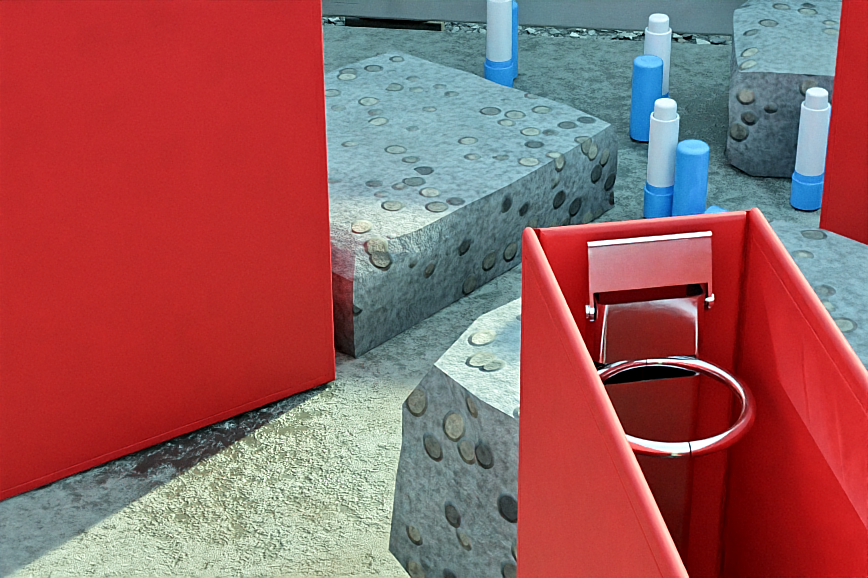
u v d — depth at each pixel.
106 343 0.900
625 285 0.512
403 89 1.167
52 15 0.815
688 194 1.109
